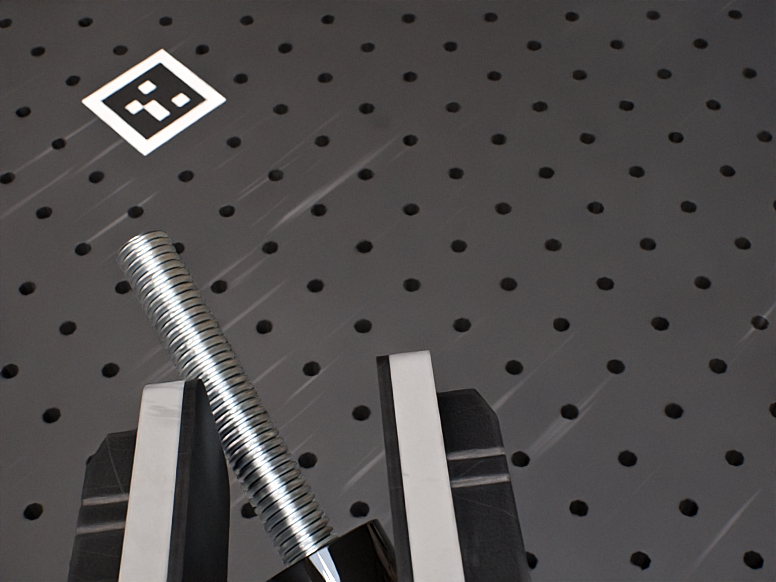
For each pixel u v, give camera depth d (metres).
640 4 0.507
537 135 0.464
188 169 0.457
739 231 0.436
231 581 0.362
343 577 0.142
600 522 0.371
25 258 0.434
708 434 0.388
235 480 0.381
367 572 0.144
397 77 0.484
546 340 0.410
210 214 0.444
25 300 0.423
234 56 0.493
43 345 0.412
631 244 0.433
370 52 0.493
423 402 0.133
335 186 0.451
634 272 0.426
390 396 0.134
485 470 0.129
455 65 0.487
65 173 0.457
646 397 0.396
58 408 0.398
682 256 0.429
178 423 0.134
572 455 0.384
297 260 0.431
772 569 0.361
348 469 0.383
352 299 0.421
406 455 0.127
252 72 0.487
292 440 0.389
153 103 0.478
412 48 0.494
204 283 0.426
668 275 0.425
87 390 0.401
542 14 0.504
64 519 0.374
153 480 0.127
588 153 0.459
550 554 0.365
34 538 0.371
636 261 0.428
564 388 0.399
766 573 0.360
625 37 0.495
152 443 0.132
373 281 0.425
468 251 0.432
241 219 0.443
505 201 0.446
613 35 0.496
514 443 0.387
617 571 0.361
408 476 0.125
